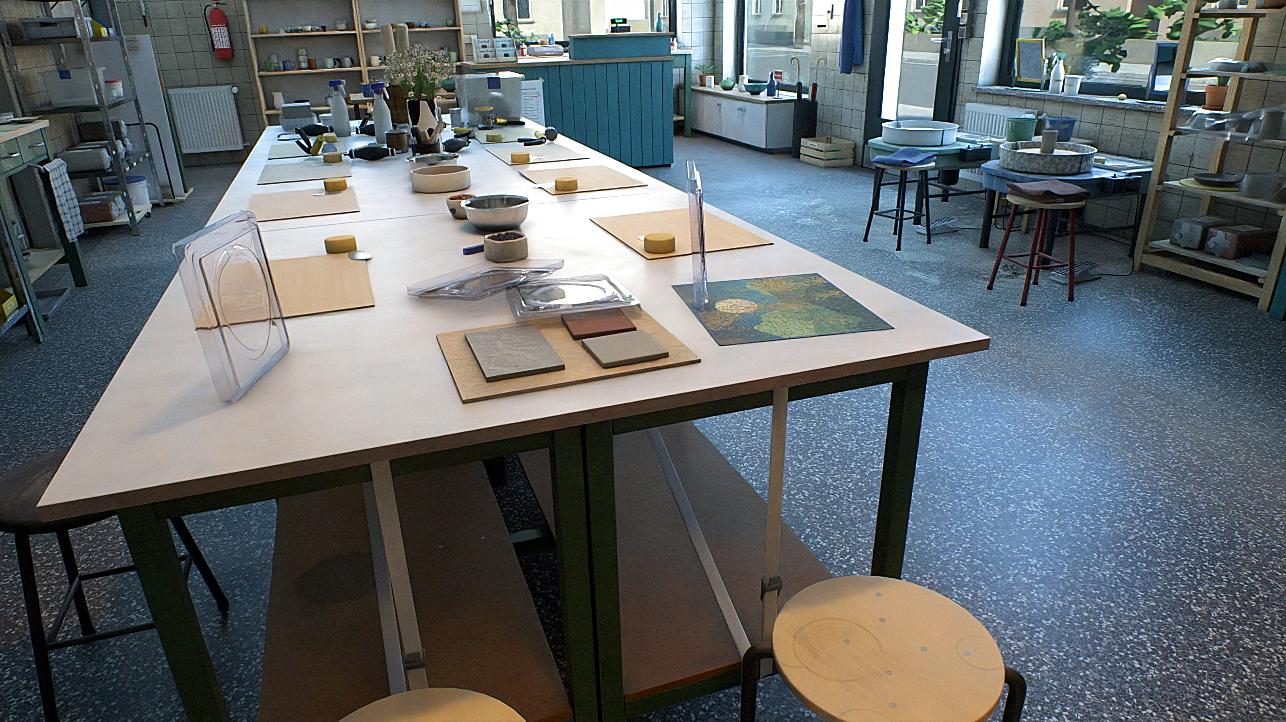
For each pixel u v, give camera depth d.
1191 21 3.598
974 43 5.512
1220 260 3.693
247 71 7.824
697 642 1.431
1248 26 3.739
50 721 1.529
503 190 2.361
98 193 5.617
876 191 4.586
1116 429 2.554
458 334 1.268
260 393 1.097
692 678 1.361
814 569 1.611
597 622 1.242
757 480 2.332
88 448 0.962
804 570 1.609
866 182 6.342
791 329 1.266
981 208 5.435
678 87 9.309
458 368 1.144
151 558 0.968
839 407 2.748
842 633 1.098
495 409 1.034
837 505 2.203
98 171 5.165
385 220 2.043
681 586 1.574
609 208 2.102
